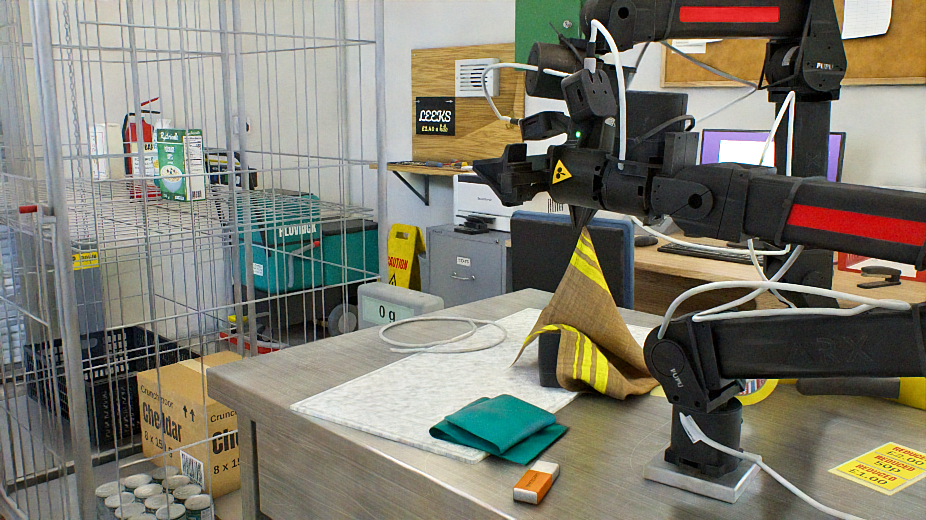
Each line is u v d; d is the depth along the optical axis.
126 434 2.517
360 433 0.827
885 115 2.673
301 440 0.883
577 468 0.749
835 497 0.694
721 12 0.910
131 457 2.388
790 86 0.943
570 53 0.894
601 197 0.747
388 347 1.118
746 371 0.666
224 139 4.232
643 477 0.731
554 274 2.495
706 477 0.700
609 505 0.680
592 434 0.825
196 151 2.187
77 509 2.083
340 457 0.831
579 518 0.659
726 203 0.653
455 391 0.936
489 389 0.943
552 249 2.477
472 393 0.930
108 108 3.788
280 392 0.944
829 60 0.923
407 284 4.044
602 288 0.959
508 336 1.156
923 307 0.588
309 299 4.060
